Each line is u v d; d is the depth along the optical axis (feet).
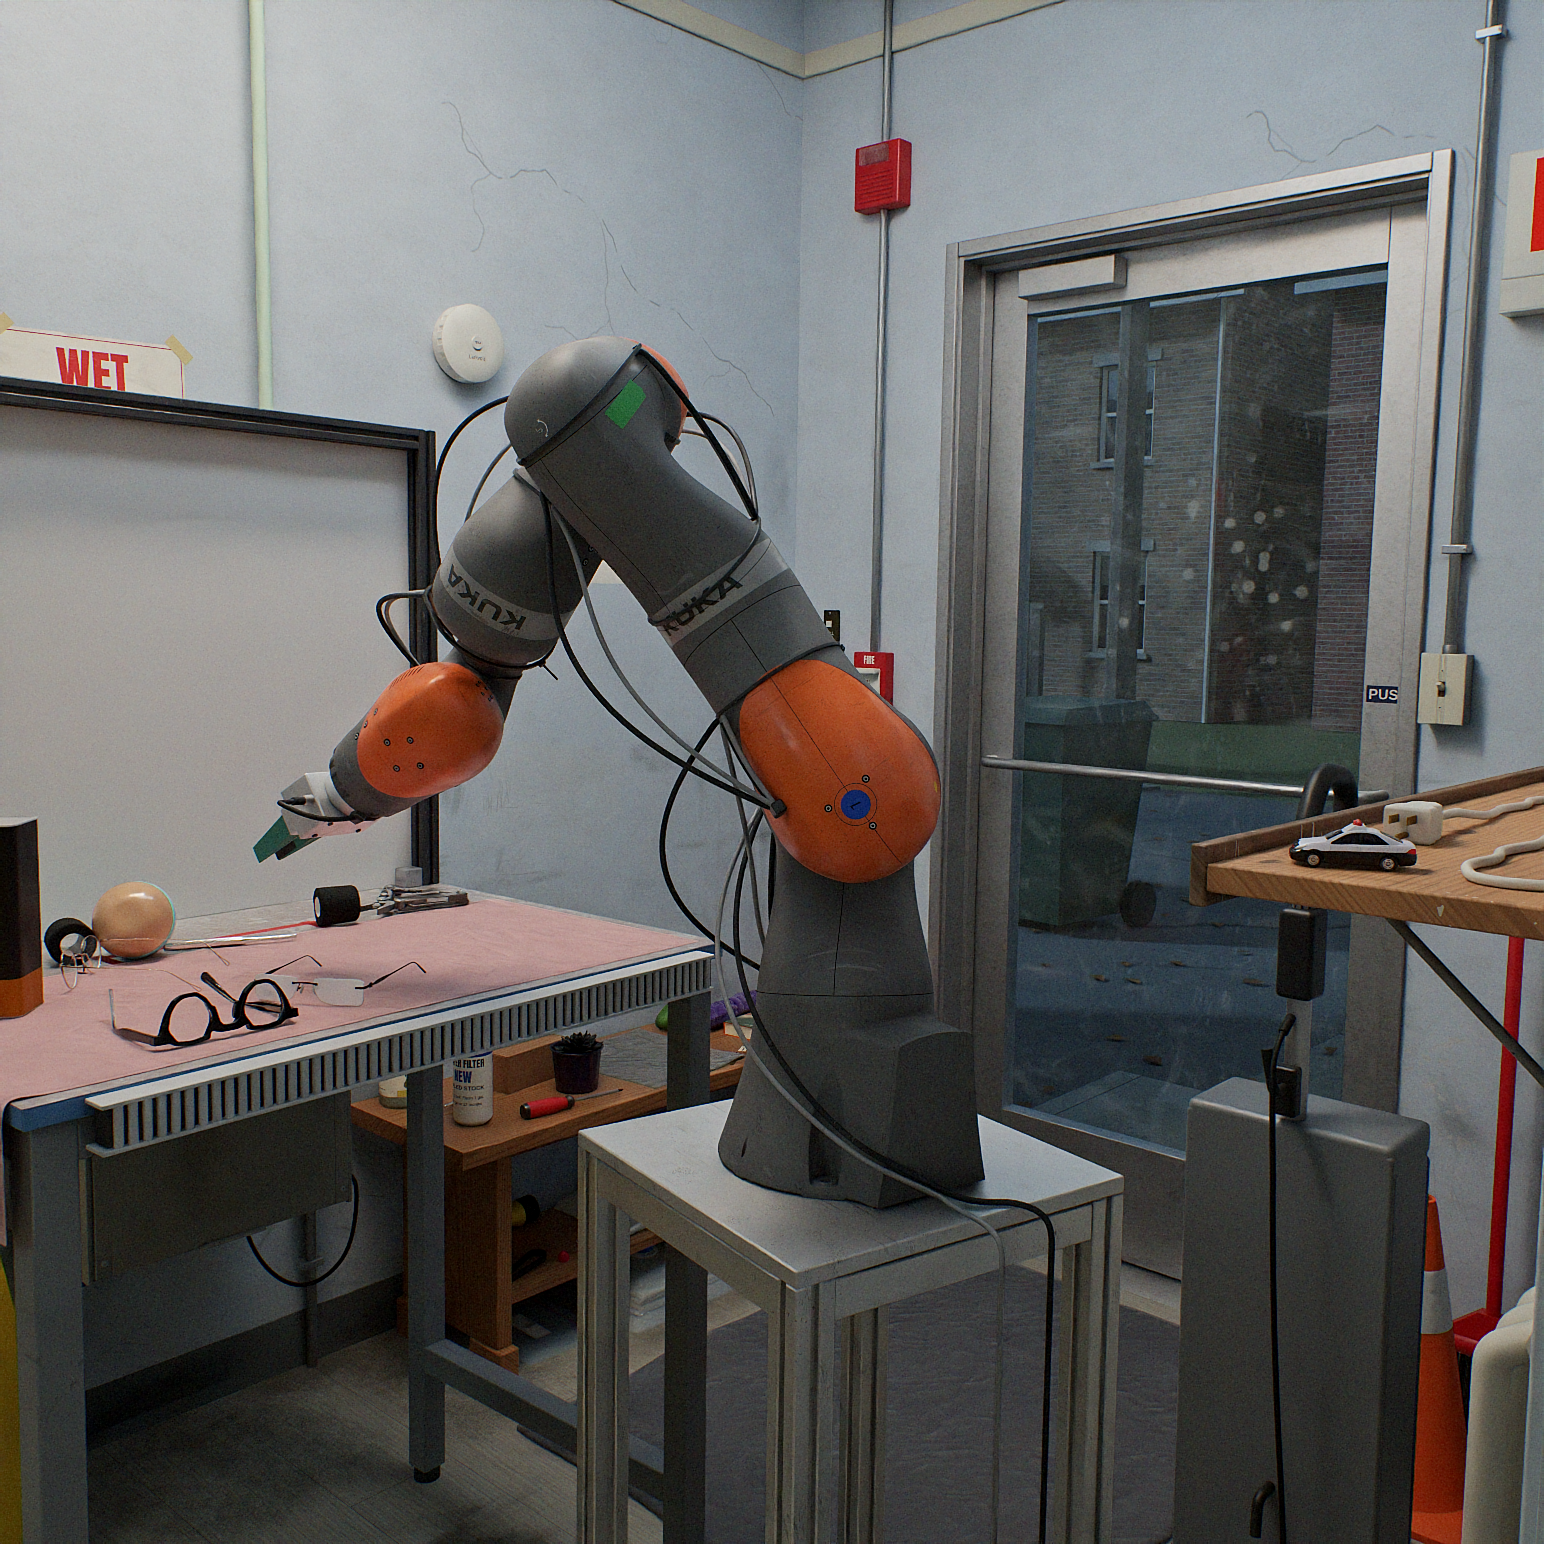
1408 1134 5.761
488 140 8.902
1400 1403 5.870
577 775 9.803
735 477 4.578
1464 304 7.944
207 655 6.394
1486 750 8.011
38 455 5.798
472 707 4.947
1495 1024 3.213
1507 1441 4.549
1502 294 7.669
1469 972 8.145
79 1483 4.230
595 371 4.271
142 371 7.488
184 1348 8.082
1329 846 3.173
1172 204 8.966
